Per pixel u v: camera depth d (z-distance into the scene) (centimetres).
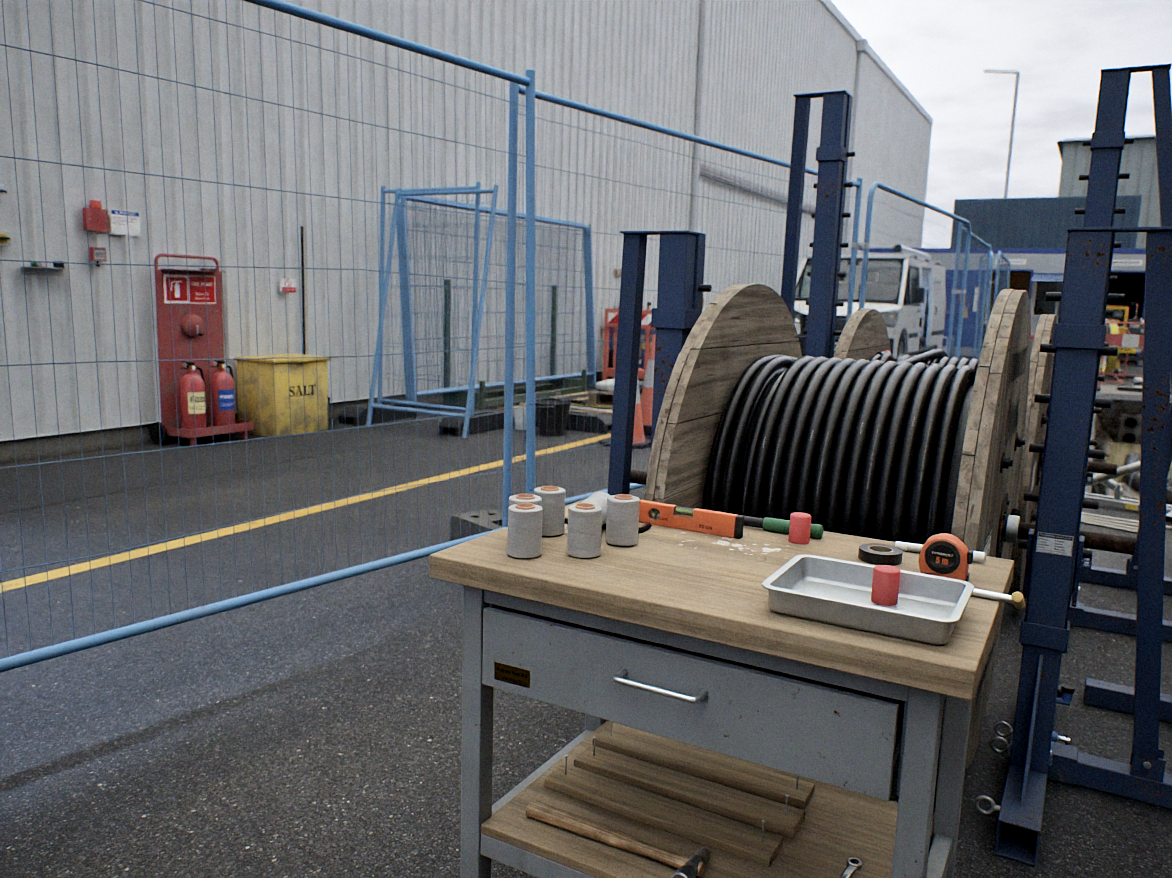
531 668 144.4
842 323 1465.7
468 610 150.7
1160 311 186.3
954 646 115.3
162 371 631.0
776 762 125.4
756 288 238.9
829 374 219.6
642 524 172.4
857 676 119.7
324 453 619.5
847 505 199.0
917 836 117.9
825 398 212.7
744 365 237.1
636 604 129.9
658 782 167.8
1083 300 190.6
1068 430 195.0
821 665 117.3
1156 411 190.9
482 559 146.4
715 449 216.6
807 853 150.6
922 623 115.1
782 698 123.8
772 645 120.3
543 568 142.6
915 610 127.3
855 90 2173.6
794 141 353.5
